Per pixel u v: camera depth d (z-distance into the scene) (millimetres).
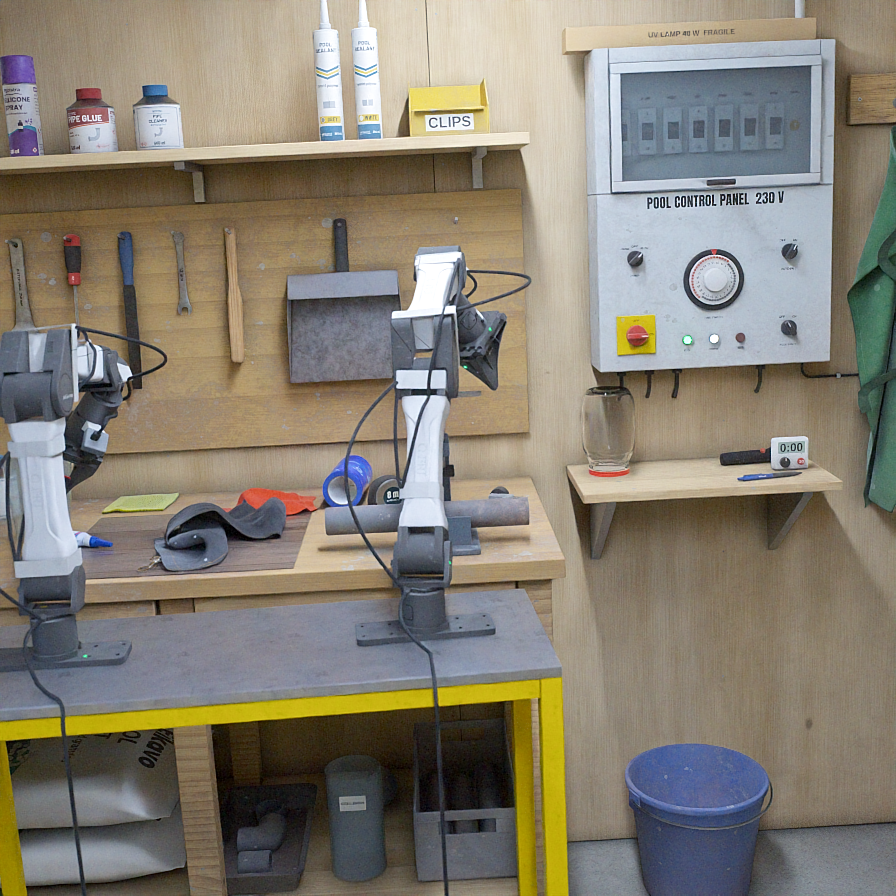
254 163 2438
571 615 2659
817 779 2760
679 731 2725
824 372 2561
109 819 2219
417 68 2409
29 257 2450
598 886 2596
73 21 2371
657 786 2659
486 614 1738
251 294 2479
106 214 2437
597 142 2322
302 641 1692
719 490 2329
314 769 2719
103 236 2446
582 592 2649
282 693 1531
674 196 2347
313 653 1644
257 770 2640
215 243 2455
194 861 2123
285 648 1668
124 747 2364
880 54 2427
